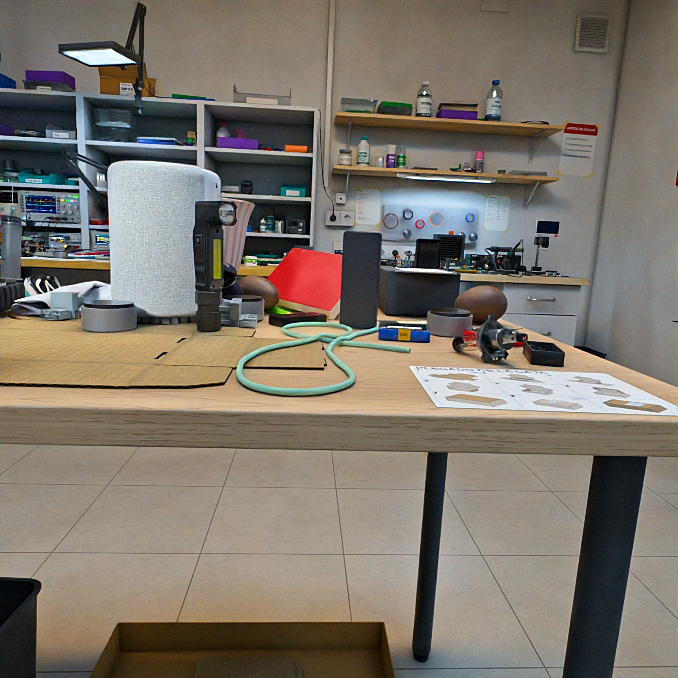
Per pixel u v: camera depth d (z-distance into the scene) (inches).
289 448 13.64
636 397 16.23
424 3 115.73
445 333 25.99
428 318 26.72
